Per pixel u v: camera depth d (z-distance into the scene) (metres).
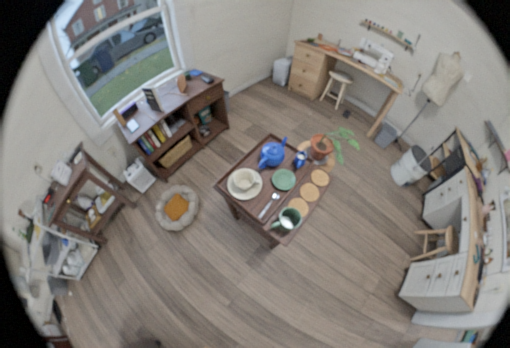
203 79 1.075
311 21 1.441
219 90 1.186
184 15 0.729
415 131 1.617
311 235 1.214
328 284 1.042
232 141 1.581
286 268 1.095
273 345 0.812
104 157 0.987
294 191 0.734
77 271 0.710
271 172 0.764
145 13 0.517
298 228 0.659
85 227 0.930
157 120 0.886
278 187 0.706
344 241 1.197
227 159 1.482
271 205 0.692
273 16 1.358
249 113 1.784
